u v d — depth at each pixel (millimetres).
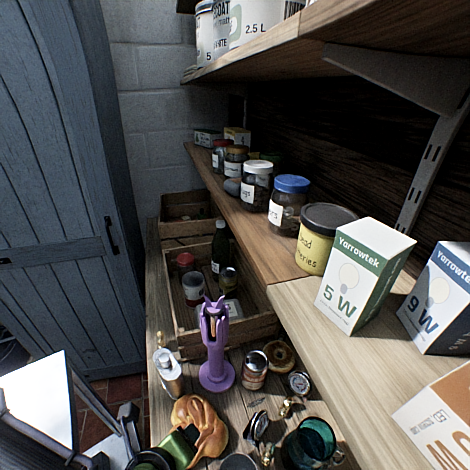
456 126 260
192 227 1016
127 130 1118
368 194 431
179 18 922
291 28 183
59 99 600
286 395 578
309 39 181
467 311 194
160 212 1072
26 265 826
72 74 574
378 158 401
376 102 371
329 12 141
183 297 861
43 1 497
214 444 453
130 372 1375
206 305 460
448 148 276
